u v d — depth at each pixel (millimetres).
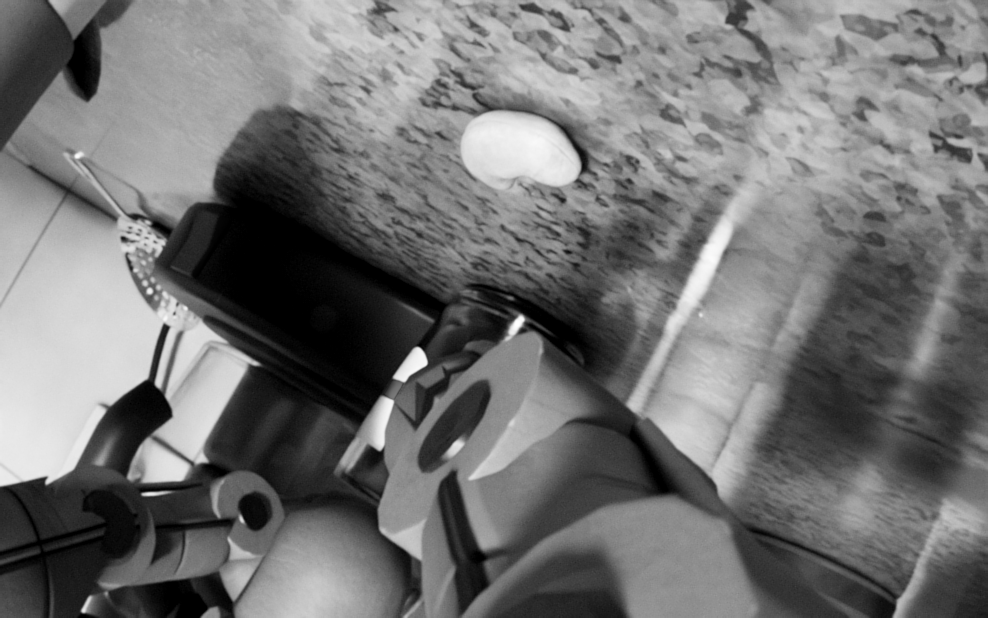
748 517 407
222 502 182
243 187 321
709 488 55
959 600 337
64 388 642
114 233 671
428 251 268
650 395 288
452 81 155
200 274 324
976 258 114
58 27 107
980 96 86
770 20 96
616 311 226
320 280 314
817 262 144
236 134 259
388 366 304
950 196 106
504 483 59
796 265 149
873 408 190
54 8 104
